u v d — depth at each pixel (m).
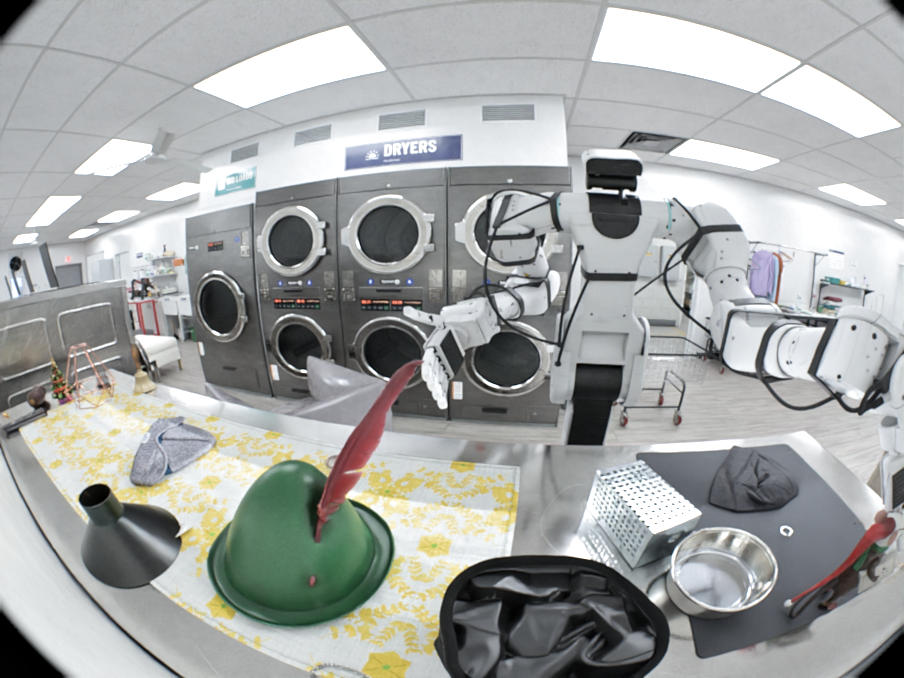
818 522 0.235
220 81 1.355
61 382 0.517
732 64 1.039
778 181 2.861
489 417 2.440
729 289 0.510
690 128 2.162
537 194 0.661
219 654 0.127
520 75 1.743
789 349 0.305
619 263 0.663
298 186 2.254
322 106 2.103
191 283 2.674
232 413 0.665
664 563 0.277
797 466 0.381
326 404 1.302
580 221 0.651
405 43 1.348
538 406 2.354
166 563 0.220
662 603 0.217
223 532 0.306
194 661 0.102
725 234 0.528
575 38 1.226
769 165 2.452
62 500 0.224
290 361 2.714
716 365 3.558
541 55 1.460
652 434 2.157
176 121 1.698
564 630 0.181
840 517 0.218
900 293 2.894
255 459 0.499
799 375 0.291
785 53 0.697
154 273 4.970
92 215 3.536
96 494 0.220
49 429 0.382
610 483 0.402
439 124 2.207
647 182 3.470
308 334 3.258
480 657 0.153
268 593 0.216
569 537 0.353
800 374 0.286
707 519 0.332
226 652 0.134
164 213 4.791
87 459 0.353
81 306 0.863
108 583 0.140
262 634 0.174
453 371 0.568
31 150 0.839
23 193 1.361
